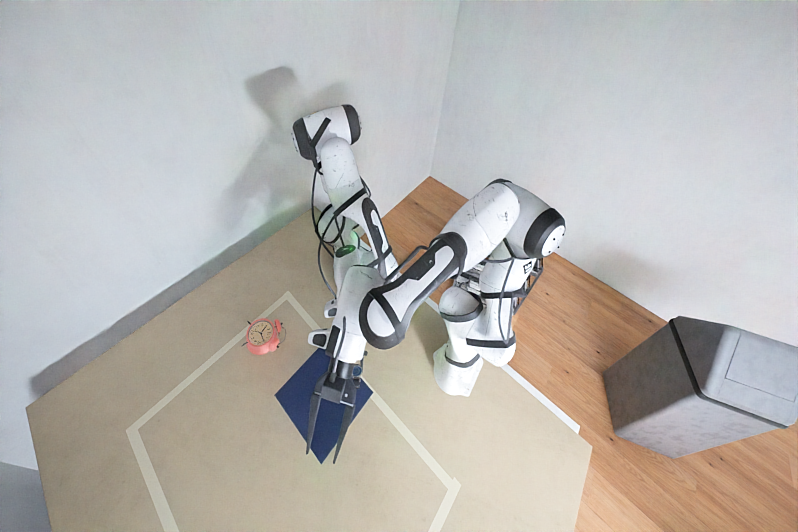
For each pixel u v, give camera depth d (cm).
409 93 222.6
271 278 132.5
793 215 156.6
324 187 100.8
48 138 84.5
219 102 117.2
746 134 155.0
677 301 213.5
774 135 148.8
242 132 130.4
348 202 79.9
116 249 111.0
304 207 184.7
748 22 138.8
